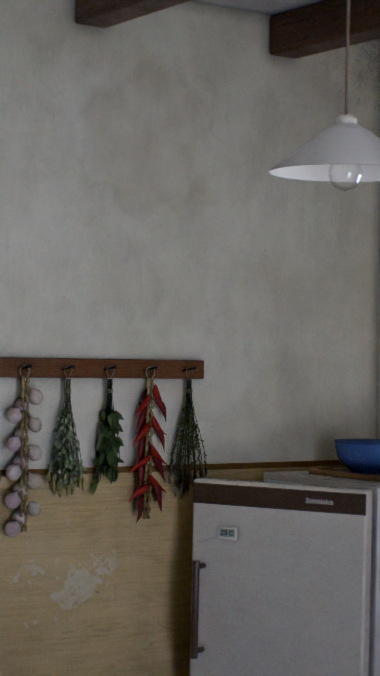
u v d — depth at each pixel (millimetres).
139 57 4882
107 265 4822
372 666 4516
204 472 5028
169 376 4930
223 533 4681
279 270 5191
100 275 4809
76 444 4681
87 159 4781
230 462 5085
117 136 4839
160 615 4938
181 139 4971
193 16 4994
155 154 4917
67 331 4745
